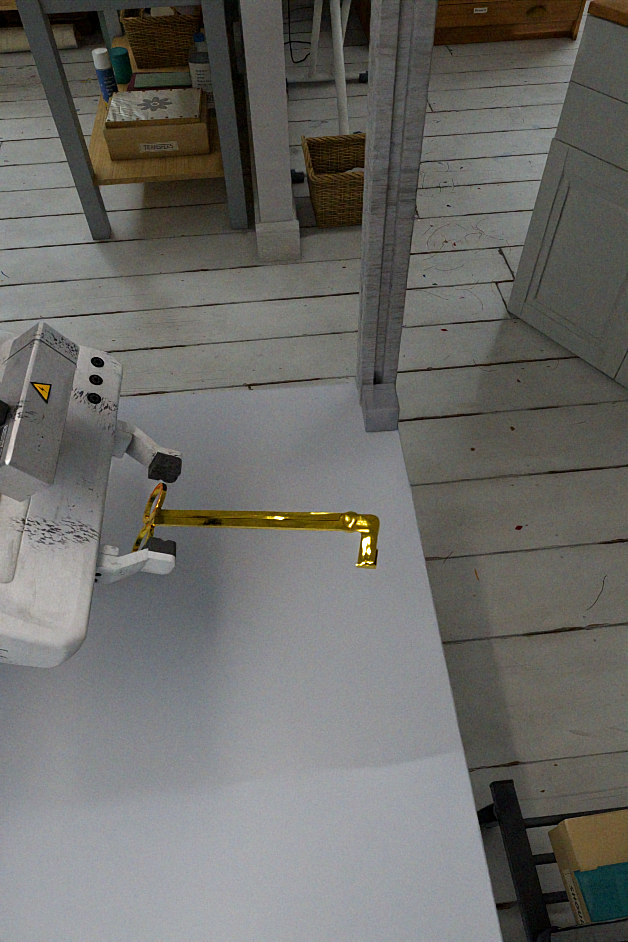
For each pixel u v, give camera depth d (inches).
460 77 115.85
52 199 93.81
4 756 20.63
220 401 29.83
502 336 74.23
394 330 26.06
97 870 18.69
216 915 17.99
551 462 63.13
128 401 29.94
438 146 101.00
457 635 52.61
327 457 27.72
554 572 55.89
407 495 26.45
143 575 24.46
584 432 65.35
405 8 17.59
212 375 71.30
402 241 22.87
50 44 69.04
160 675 22.12
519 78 115.13
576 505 60.04
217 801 19.73
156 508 16.16
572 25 124.02
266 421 29.03
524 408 67.47
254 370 71.64
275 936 17.68
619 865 35.26
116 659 22.49
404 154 20.42
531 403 67.87
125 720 21.24
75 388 15.71
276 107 69.60
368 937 17.62
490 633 52.66
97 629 23.18
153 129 81.82
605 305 65.61
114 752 20.64
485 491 61.19
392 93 18.95
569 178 61.92
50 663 13.10
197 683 21.93
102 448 15.20
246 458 27.77
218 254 84.89
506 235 86.25
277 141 72.45
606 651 51.57
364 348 26.70
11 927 17.91
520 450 64.11
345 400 29.72
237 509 26.19
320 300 78.77
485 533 58.40
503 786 41.47
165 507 26.32
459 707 49.15
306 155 81.75
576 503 60.17
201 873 18.60
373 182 21.07
